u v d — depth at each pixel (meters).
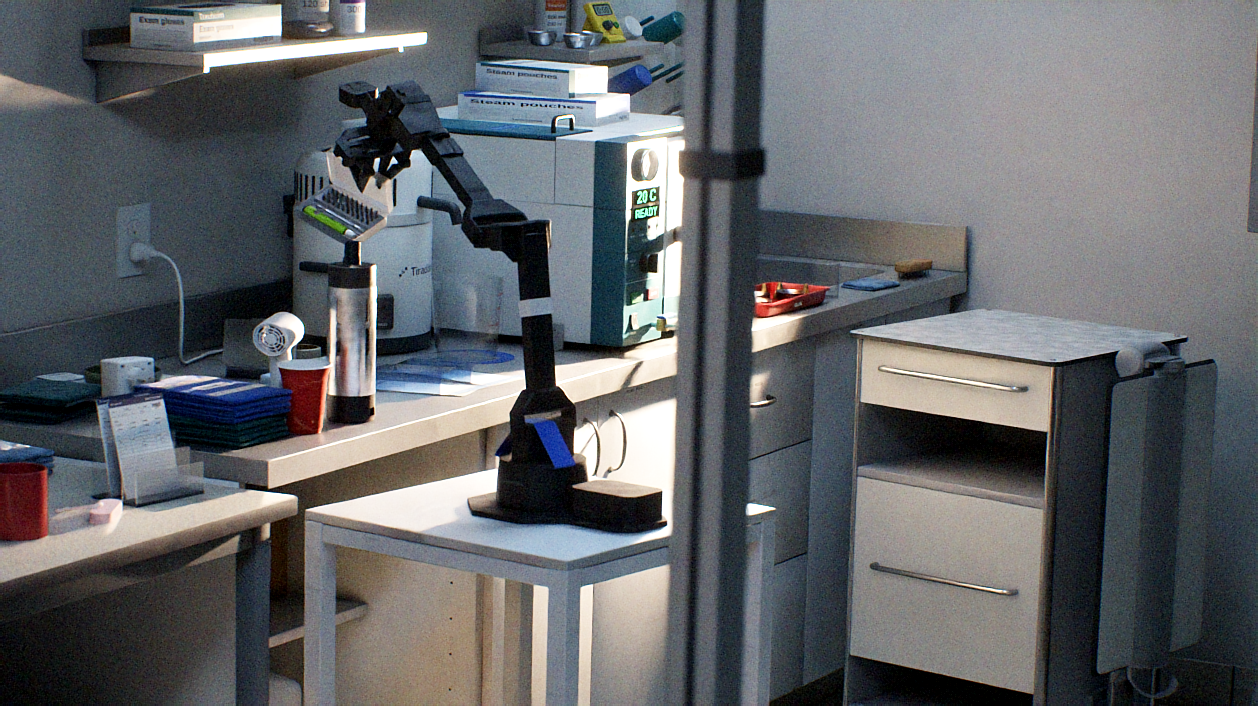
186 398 5.063
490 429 5.555
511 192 5.960
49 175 5.498
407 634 5.671
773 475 6.423
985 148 6.960
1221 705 6.888
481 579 5.604
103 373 5.249
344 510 4.996
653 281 5.969
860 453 6.414
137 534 4.636
